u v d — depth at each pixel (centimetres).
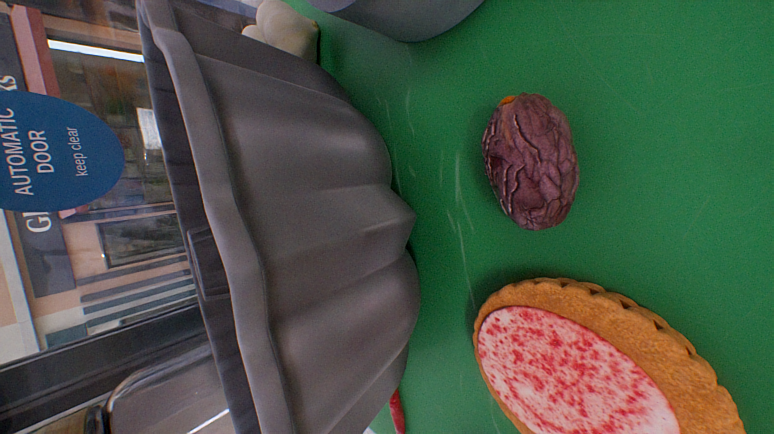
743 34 5.9
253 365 5.9
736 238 6.5
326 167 8.8
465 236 12.4
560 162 7.4
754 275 6.4
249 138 7.0
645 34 7.0
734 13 5.9
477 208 11.7
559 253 9.5
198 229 15.0
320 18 18.2
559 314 8.7
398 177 15.1
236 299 5.3
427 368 16.2
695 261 7.0
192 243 13.9
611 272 8.5
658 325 7.4
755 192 6.2
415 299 11.4
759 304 6.4
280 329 6.9
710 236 6.8
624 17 7.3
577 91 8.3
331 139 9.1
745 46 5.9
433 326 15.1
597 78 7.9
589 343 8.1
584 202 8.7
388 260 10.5
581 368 8.3
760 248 6.2
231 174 6.5
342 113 10.2
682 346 6.7
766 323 6.4
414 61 12.9
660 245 7.5
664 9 6.7
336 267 8.0
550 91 8.8
